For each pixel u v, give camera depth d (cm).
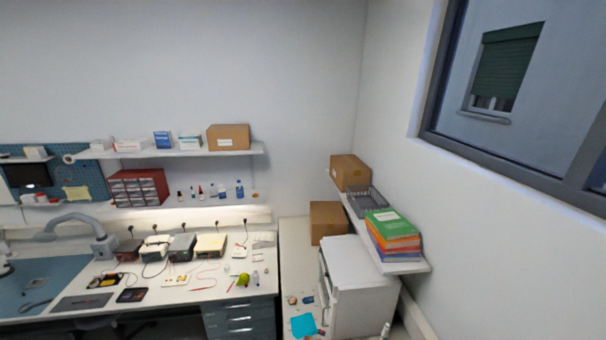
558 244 51.6
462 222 77.8
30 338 191.4
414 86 101.1
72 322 203.7
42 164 155.4
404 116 109.7
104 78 143.5
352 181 146.5
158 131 146.5
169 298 143.5
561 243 51.0
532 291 57.2
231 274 161.0
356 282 98.3
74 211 176.1
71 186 166.3
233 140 147.5
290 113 166.6
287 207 198.8
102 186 169.1
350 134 178.9
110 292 146.5
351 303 99.0
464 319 78.6
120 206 158.4
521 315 60.1
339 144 181.1
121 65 141.8
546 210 53.6
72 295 144.7
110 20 132.4
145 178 151.7
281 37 146.5
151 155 143.2
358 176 145.7
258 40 145.6
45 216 174.8
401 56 110.3
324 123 172.7
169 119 157.9
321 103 166.4
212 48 144.2
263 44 146.8
